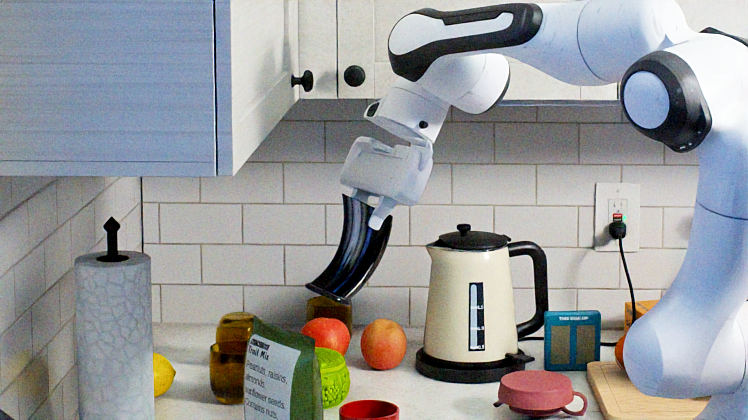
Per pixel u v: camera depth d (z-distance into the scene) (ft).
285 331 7.373
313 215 9.757
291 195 9.746
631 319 9.431
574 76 6.879
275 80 7.820
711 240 6.436
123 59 6.344
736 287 6.434
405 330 9.764
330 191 9.734
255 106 6.988
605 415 8.141
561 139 9.644
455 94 7.386
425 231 9.745
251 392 7.470
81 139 6.391
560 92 8.539
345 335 9.029
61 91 6.370
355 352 9.316
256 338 7.500
